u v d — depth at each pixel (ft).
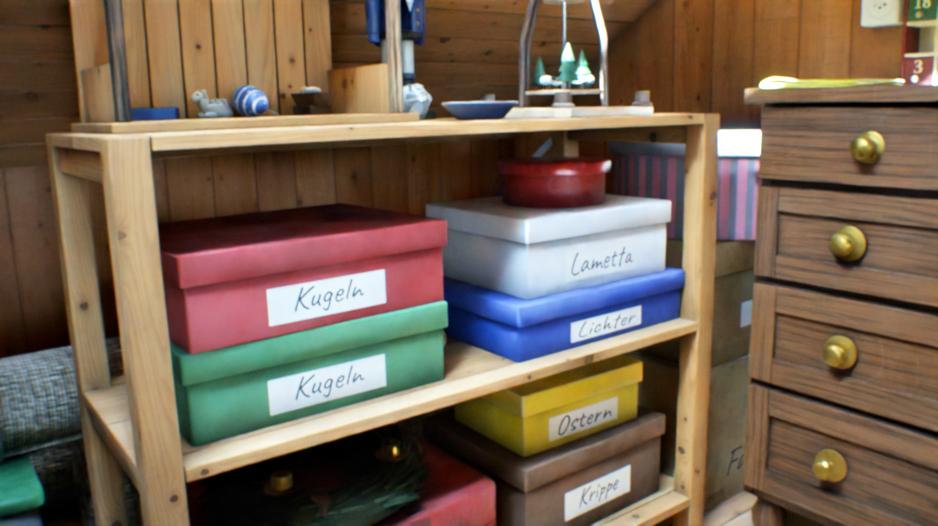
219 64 3.628
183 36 3.510
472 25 5.733
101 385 3.486
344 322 3.144
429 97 3.750
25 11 4.021
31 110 4.808
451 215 4.163
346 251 3.085
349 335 3.159
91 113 3.193
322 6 3.897
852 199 3.829
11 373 3.807
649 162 4.892
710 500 5.035
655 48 6.408
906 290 3.672
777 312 4.258
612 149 5.196
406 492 3.473
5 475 3.692
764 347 4.351
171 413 2.608
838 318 3.973
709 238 4.288
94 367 3.457
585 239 3.935
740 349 5.006
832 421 4.072
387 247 3.206
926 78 4.503
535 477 3.922
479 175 7.809
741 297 4.926
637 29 6.530
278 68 3.806
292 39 3.827
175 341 2.870
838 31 5.159
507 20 5.837
